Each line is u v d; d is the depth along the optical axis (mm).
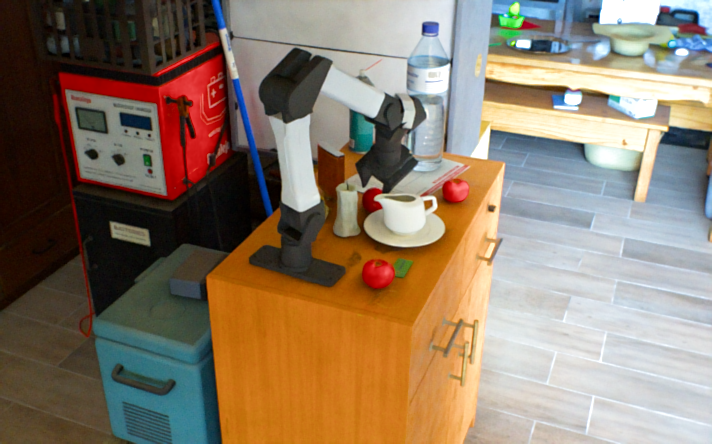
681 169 4270
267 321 1575
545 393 2677
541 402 2637
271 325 1576
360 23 2319
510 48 3619
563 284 3270
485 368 2794
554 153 4456
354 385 1562
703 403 2635
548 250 3513
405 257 1653
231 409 1744
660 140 4622
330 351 1545
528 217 3785
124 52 2216
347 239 1719
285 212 1561
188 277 1951
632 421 2559
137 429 2001
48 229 3196
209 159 2605
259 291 1546
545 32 3862
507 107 3964
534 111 3918
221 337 1649
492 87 4182
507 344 2914
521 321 3041
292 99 1378
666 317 3066
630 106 3803
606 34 3471
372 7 2282
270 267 1604
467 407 2329
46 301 3154
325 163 1841
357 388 1563
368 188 1931
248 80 2564
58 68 3068
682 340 2938
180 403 1886
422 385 1639
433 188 1932
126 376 1920
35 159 3059
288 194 1522
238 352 1650
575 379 2741
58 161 3171
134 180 2467
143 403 1943
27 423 2545
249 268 1613
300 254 1567
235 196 2788
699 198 3966
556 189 4052
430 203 1870
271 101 1413
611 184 4106
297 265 1579
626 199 3954
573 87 3508
